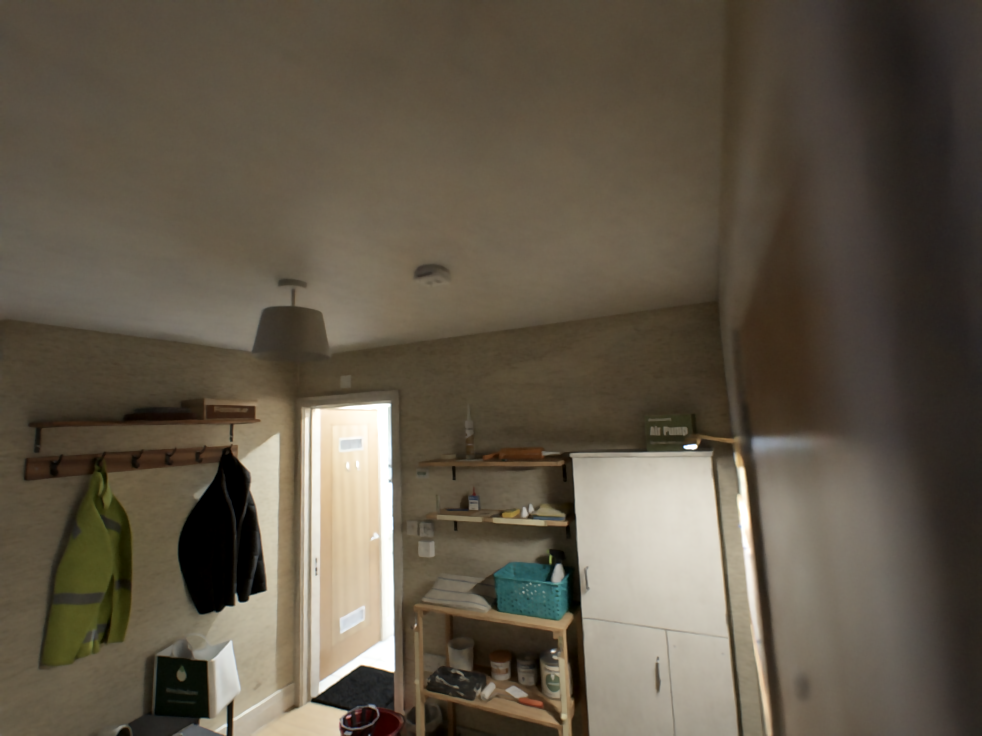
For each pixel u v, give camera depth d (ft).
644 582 6.513
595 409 7.888
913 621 0.408
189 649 7.895
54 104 2.420
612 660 6.600
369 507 13.015
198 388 8.852
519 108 2.605
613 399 7.773
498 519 7.690
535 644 7.961
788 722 2.424
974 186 0.370
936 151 0.421
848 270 0.490
